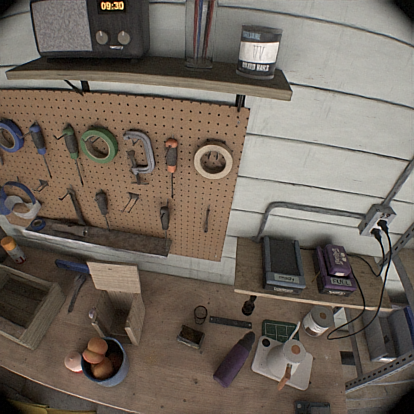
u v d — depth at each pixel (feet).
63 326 3.364
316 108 1.995
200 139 2.270
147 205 2.981
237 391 2.933
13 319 3.306
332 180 2.445
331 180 2.447
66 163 2.713
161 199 2.876
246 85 1.421
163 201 2.893
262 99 2.021
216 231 3.117
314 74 1.818
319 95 1.919
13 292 3.648
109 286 2.984
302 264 2.964
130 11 1.397
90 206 3.157
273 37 1.374
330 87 1.860
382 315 3.538
